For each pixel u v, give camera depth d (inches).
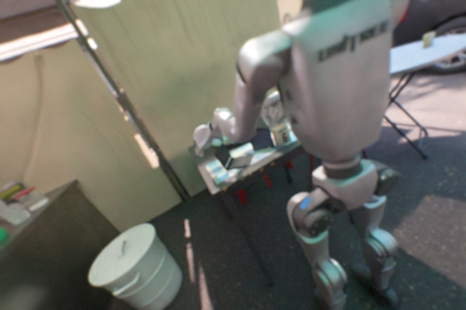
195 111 73.39
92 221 60.26
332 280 24.02
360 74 13.09
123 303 50.64
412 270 34.04
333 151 15.36
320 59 11.83
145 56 62.08
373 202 23.39
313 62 11.97
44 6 80.94
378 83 13.96
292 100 15.16
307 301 35.76
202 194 84.40
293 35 11.84
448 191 44.08
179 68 67.15
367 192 18.55
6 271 32.32
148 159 72.87
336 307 26.98
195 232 64.23
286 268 42.46
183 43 65.28
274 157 29.15
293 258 43.83
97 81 59.48
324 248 23.40
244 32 71.58
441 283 31.27
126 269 37.28
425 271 33.28
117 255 41.81
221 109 23.40
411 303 30.53
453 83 86.42
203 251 55.70
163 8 60.26
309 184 63.67
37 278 36.24
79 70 57.02
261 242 50.85
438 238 36.81
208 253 54.36
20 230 37.26
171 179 82.92
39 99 57.15
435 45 48.31
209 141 26.79
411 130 68.41
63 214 50.64
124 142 68.00
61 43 110.17
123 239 46.53
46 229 43.55
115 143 67.13
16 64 52.34
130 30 58.72
